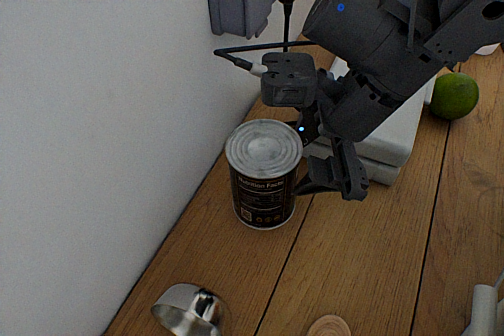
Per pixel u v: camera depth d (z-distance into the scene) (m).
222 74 0.472
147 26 0.306
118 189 0.343
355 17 0.260
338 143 0.350
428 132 0.556
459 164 0.517
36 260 0.276
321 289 0.416
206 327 0.389
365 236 0.454
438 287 0.413
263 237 0.457
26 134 0.232
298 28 0.730
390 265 0.430
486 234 0.450
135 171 0.360
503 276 0.299
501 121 0.565
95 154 0.298
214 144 0.524
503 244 0.442
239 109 0.571
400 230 0.458
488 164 0.516
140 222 0.401
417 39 0.277
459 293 0.408
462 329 0.385
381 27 0.263
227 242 0.455
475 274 0.420
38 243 0.272
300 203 0.486
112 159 0.320
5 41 0.201
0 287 0.253
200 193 0.501
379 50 0.271
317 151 0.500
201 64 0.412
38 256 0.276
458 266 0.427
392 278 0.421
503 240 0.445
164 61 0.344
